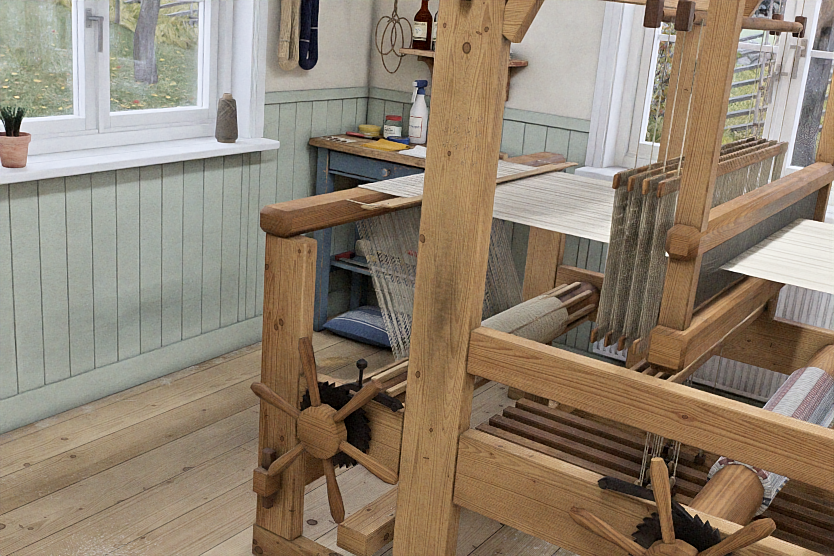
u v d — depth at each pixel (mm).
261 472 2199
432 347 1910
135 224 3100
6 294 2755
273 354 2173
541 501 1834
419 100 3734
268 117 3509
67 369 3003
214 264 3452
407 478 2017
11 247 2735
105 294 3063
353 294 4120
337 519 2065
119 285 3103
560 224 2138
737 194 2360
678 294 1683
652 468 1608
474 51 1723
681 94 2848
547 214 2229
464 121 1764
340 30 3735
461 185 1795
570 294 3004
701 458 2548
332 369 3543
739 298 1937
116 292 3103
